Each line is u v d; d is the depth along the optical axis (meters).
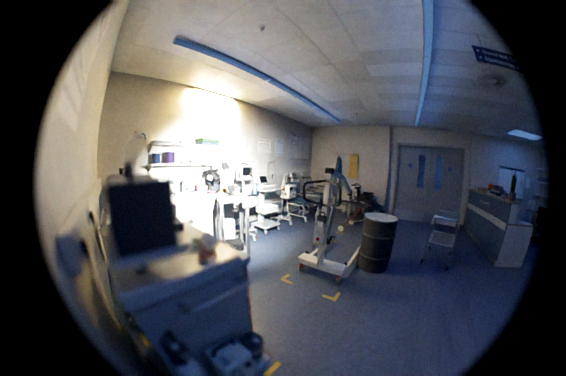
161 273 0.487
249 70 1.942
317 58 1.713
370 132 4.656
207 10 0.863
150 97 1.840
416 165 4.200
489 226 1.952
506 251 1.330
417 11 0.674
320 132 5.528
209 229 2.380
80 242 0.265
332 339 1.085
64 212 0.268
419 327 1.016
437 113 2.640
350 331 1.155
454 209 3.605
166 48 1.237
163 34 1.001
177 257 0.618
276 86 2.468
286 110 3.911
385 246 2.009
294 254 2.646
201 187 2.775
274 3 0.883
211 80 2.236
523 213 2.040
